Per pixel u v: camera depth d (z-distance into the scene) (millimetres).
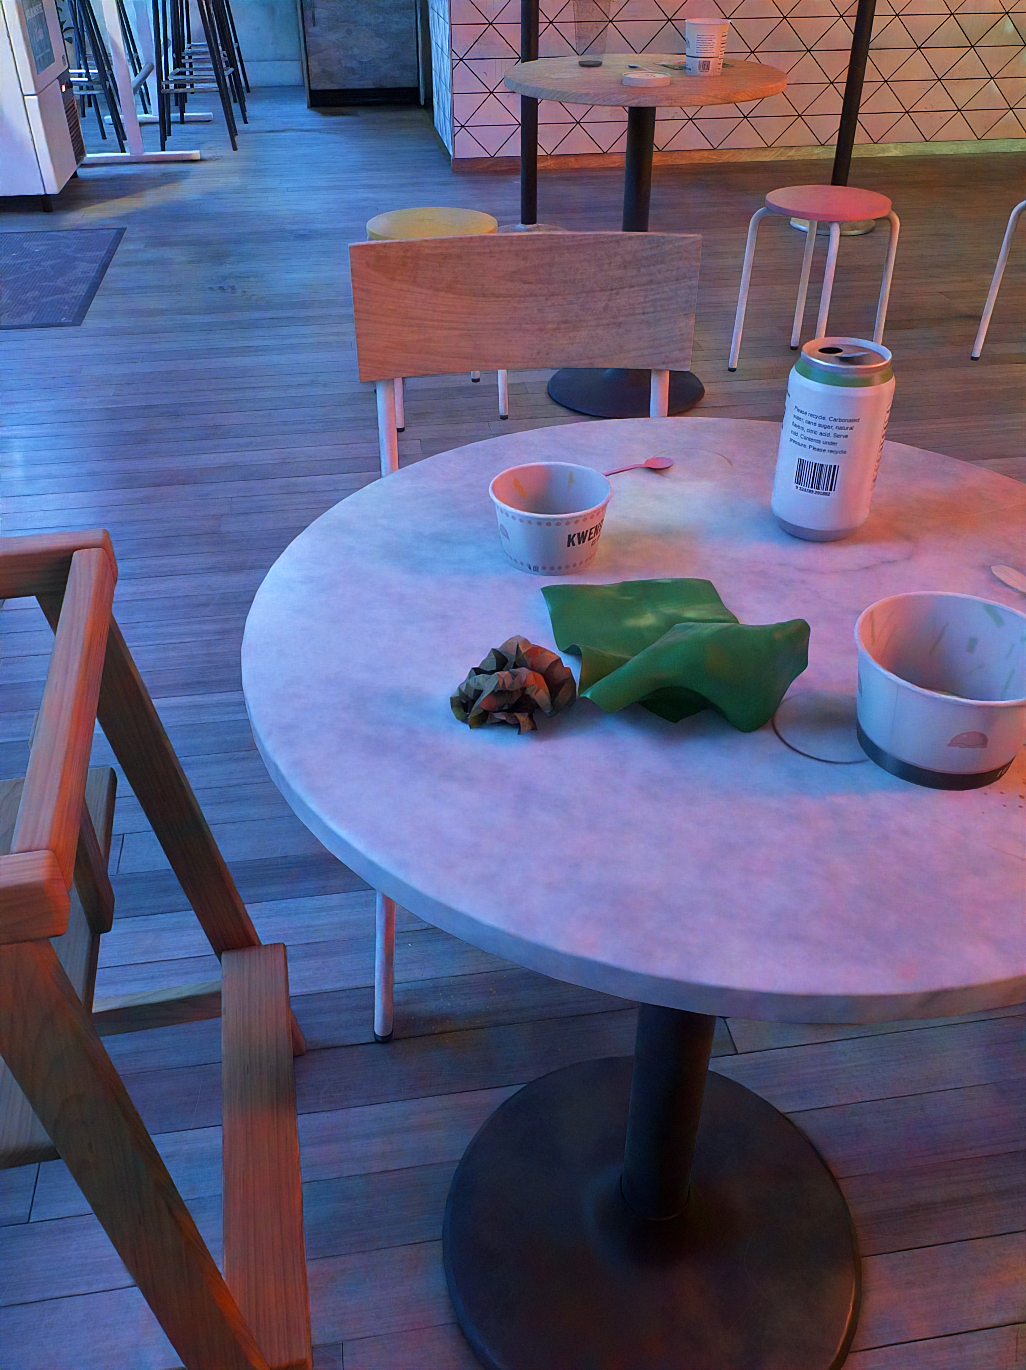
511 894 499
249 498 2490
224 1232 920
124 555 2284
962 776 547
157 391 3008
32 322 3466
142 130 6078
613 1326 1040
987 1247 1129
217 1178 1192
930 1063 1304
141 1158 665
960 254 4053
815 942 476
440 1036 1337
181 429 2801
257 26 7139
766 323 3442
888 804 546
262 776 1723
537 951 483
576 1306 1055
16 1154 676
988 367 3130
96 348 3283
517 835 530
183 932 1469
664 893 499
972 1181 1186
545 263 1239
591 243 1227
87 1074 622
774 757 576
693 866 513
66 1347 1056
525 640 586
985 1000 470
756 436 903
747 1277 1075
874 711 554
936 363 3157
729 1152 1182
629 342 1288
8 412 2894
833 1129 1236
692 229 4350
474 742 587
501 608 693
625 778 563
